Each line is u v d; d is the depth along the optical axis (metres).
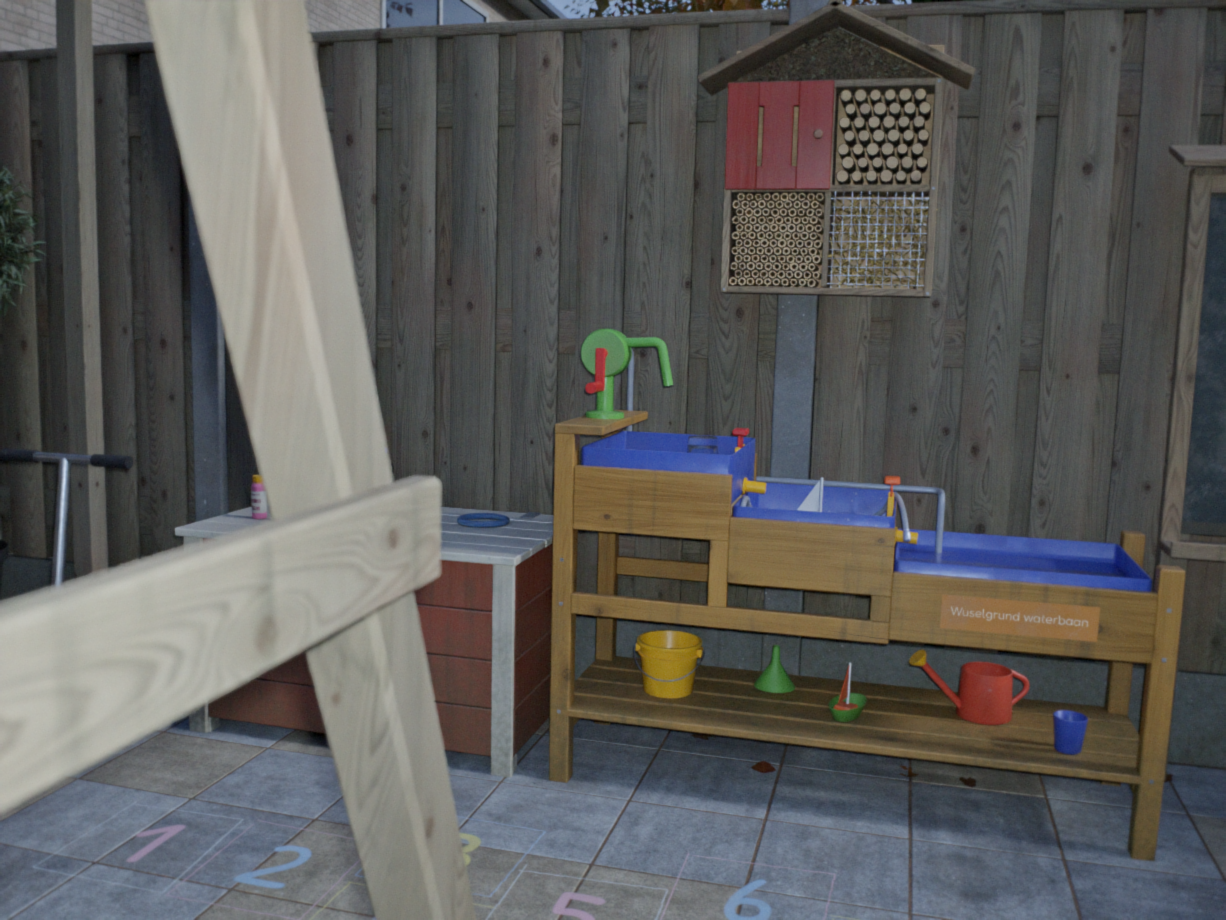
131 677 0.509
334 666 0.837
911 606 2.233
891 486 2.392
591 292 2.933
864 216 2.605
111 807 2.293
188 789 2.394
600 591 2.805
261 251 0.678
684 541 2.966
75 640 0.472
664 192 2.849
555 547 2.422
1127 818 2.361
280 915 1.904
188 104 0.643
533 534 2.680
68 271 3.151
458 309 3.039
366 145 3.053
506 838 2.212
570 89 2.898
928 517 2.773
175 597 0.538
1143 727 2.154
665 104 2.821
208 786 2.415
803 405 2.796
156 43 0.629
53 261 3.375
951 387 2.750
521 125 2.928
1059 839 2.261
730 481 2.302
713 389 2.878
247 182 0.658
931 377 2.730
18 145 3.359
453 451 3.095
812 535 2.269
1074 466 2.666
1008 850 2.206
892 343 2.745
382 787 0.891
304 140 0.672
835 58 2.565
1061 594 2.153
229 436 3.282
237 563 0.587
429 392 3.092
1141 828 2.165
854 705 2.443
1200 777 2.583
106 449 3.406
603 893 2.010
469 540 2.594
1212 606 2.620
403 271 3.069
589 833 2.243
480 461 3.077
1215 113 2.505
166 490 3.365
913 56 2.558
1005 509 2.721
